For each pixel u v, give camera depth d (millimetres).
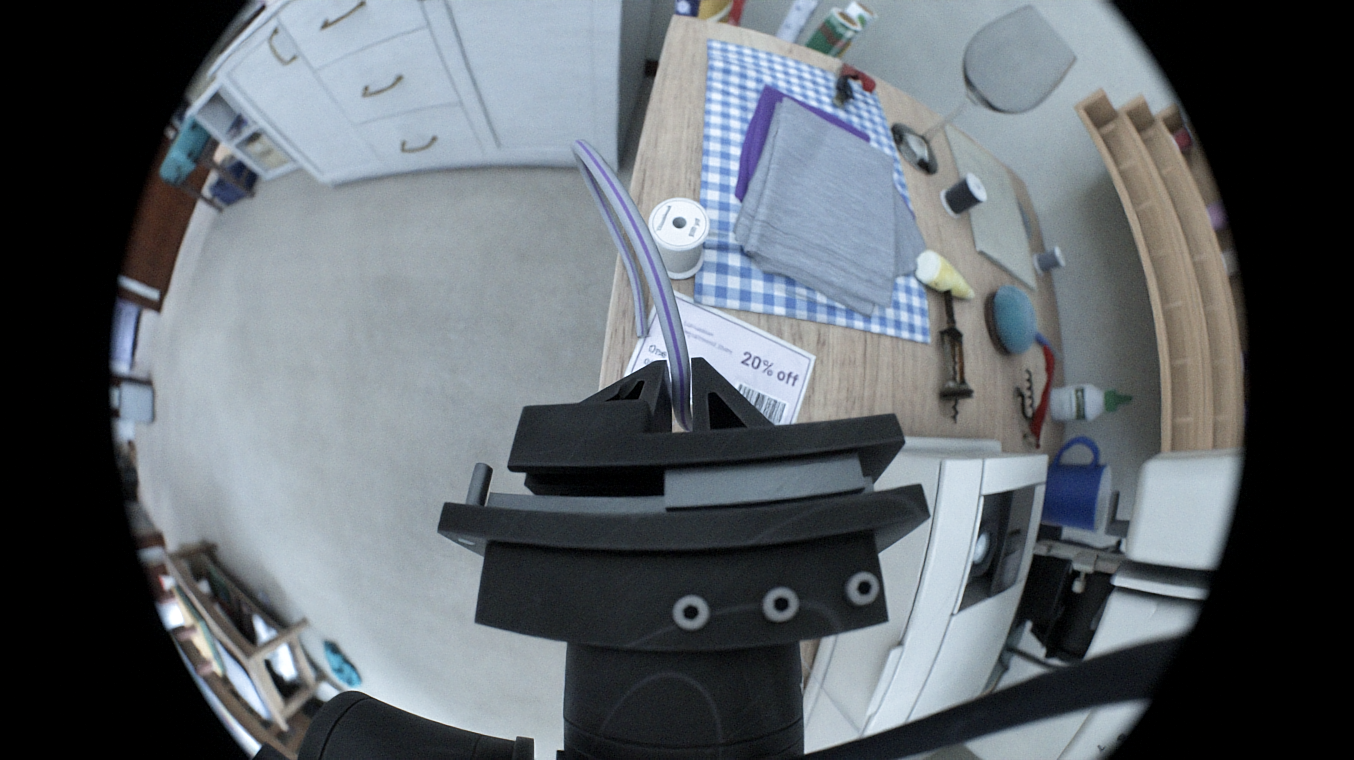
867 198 220
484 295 914
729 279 222
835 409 227
